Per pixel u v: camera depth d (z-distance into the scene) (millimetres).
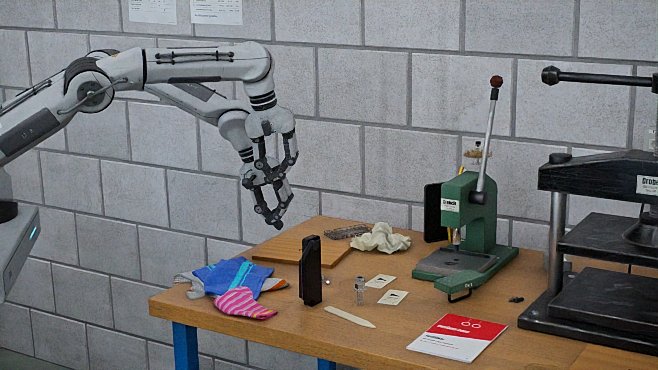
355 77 2890
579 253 2093
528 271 2519
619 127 2506
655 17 2393
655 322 2042
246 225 3252
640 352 2032
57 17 3490
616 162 2094
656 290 2215
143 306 3612
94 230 3655
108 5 3345
